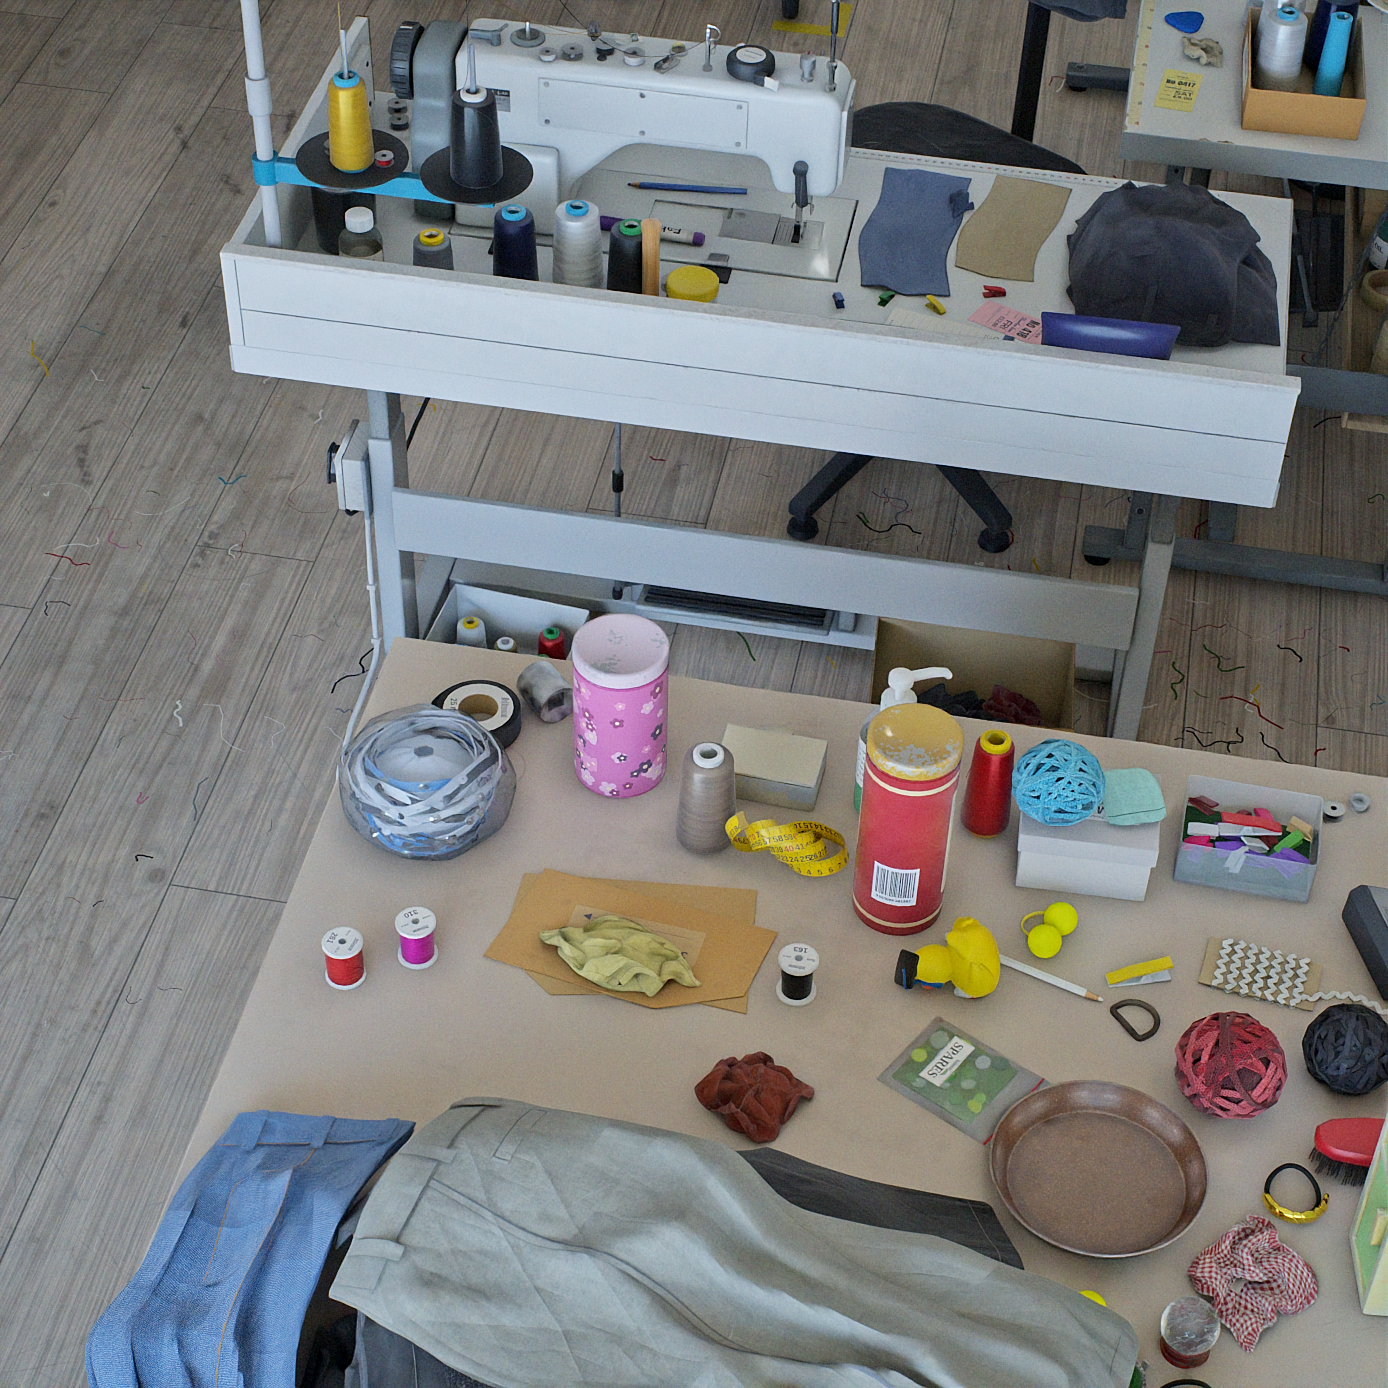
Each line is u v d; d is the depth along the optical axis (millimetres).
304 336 3065
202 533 4011
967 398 2953
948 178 3379
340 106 2865
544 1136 1937
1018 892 2405
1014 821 2469
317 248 3238
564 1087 2233
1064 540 4045
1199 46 3580
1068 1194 2159
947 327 3134
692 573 3468
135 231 4587
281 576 3944
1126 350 2896
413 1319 1844
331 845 2427
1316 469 4184
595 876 2407
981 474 4156
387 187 2942
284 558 3974
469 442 4185
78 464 4124
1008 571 3381
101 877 3502
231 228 4600
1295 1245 2135
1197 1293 2100
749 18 5161
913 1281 1863
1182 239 3090
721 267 3218
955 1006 2306
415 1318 1844
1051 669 3686
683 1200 1900
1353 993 2327
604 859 2422
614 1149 1931
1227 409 2900
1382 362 3801
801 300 3183
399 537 3519
